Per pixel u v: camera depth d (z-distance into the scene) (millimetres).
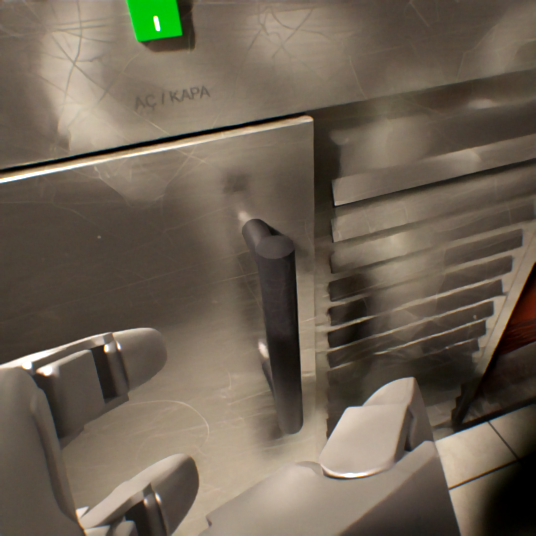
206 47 196
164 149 216
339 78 226
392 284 381
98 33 179
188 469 163
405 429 78
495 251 389
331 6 202
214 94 210
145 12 175
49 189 209
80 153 207
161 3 175
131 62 190
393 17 215
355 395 488
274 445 456
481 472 755
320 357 417
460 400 599
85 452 354
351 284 358
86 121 199
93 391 121
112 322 276
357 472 65
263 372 365
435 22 223
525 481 738
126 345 147
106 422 338
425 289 396
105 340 141
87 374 120
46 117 192
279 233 274
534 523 685
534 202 374
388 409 85
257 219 260
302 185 256
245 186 244
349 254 335
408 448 77
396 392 96
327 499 60
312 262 300
